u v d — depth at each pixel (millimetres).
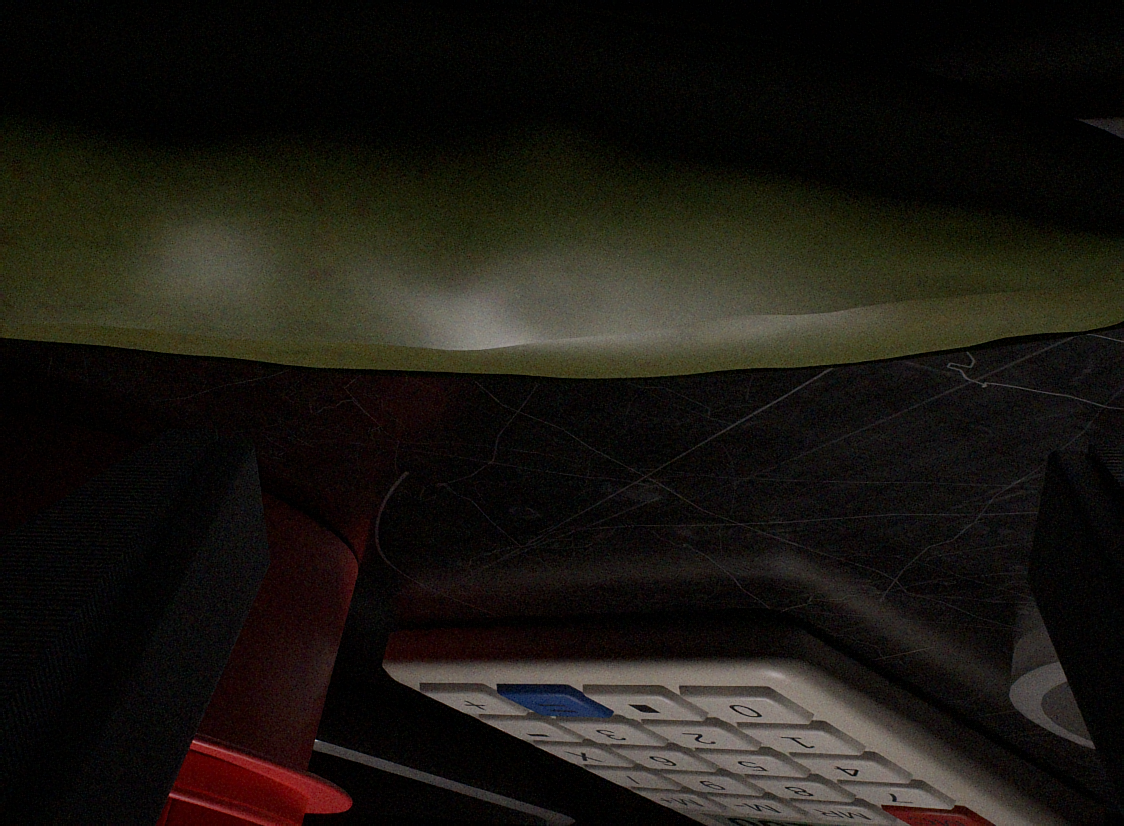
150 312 111
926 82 117
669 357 113
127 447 255
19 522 246
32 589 56
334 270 106
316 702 288
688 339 110
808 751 318
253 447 72
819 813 380
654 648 297
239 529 70
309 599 279
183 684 62
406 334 110
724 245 104
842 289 106
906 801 343
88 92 102
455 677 342
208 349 119
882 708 301
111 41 104
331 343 114
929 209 104
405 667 348
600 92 102
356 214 103
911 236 105
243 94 102
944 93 111
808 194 103
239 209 103
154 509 63
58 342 127
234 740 258
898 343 113
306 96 102
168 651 60
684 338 110
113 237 105
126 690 55
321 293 108
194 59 103
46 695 52
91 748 51
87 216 105
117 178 103
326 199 103
